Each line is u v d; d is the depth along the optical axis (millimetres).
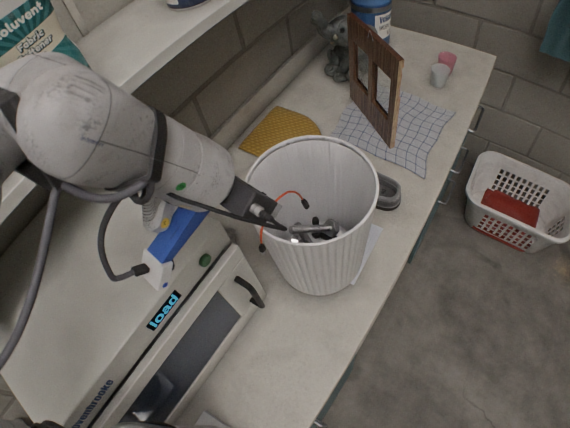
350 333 732
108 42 528
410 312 1596
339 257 588
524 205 1737
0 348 476
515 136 1651
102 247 305
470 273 1645
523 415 1250
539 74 1320
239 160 1042
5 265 565
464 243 1734
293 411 663
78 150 182
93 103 179
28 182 386
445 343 1491
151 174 239
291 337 746
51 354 462
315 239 857
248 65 1013
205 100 930
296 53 1168
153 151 238
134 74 454
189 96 876
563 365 1318
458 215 1825
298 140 648
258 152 1039
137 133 221
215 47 871
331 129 1056
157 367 525
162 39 495
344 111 1090
